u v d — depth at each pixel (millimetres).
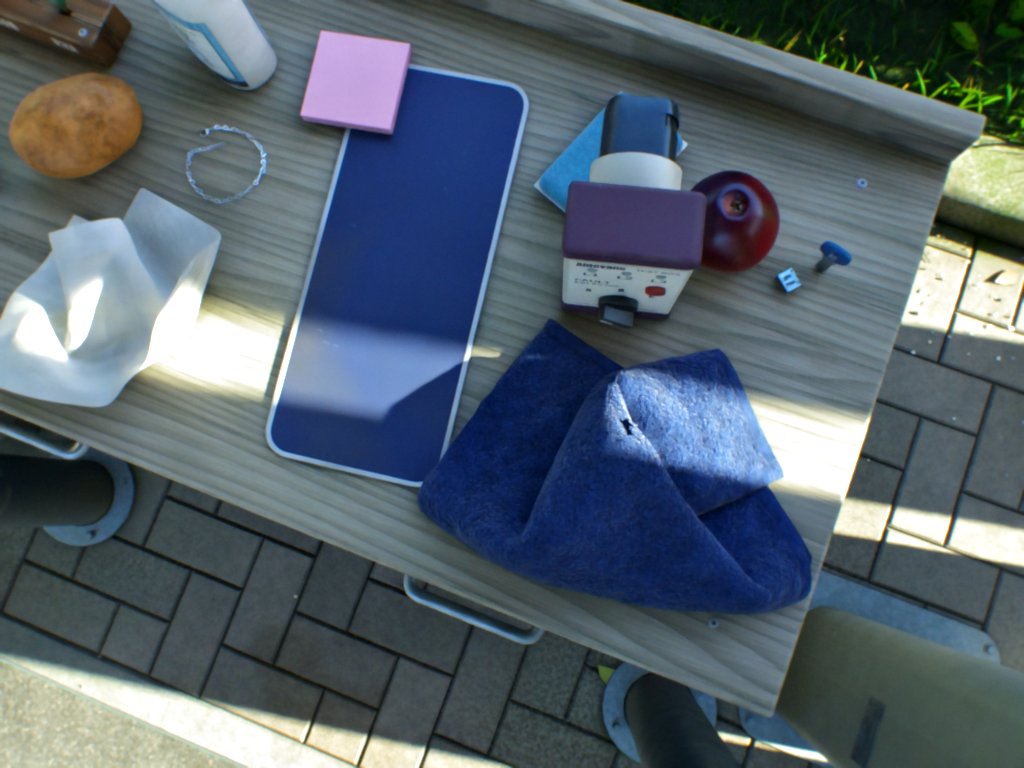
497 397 653
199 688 1480
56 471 1372
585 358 654
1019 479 1448
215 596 1501
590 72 700
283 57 719
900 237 664
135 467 1545
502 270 679
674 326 664
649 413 608
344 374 671
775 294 663
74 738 1478
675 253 511
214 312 689
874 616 1422
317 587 1493
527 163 692
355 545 654
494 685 1451
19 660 1505
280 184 702
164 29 730
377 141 698
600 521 583
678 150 665
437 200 687
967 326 1491
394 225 687
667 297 596
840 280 662
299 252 692
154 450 675
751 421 638
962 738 825
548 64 703
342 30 720
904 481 1460
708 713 1413
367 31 718
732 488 614
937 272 1509
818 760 1394
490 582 644
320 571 1497
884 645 1088
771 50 646
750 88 676
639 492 580
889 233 665
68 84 662
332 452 662
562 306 658
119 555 1523
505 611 640
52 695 1492
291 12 725
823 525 635
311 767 1447
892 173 672
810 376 652
